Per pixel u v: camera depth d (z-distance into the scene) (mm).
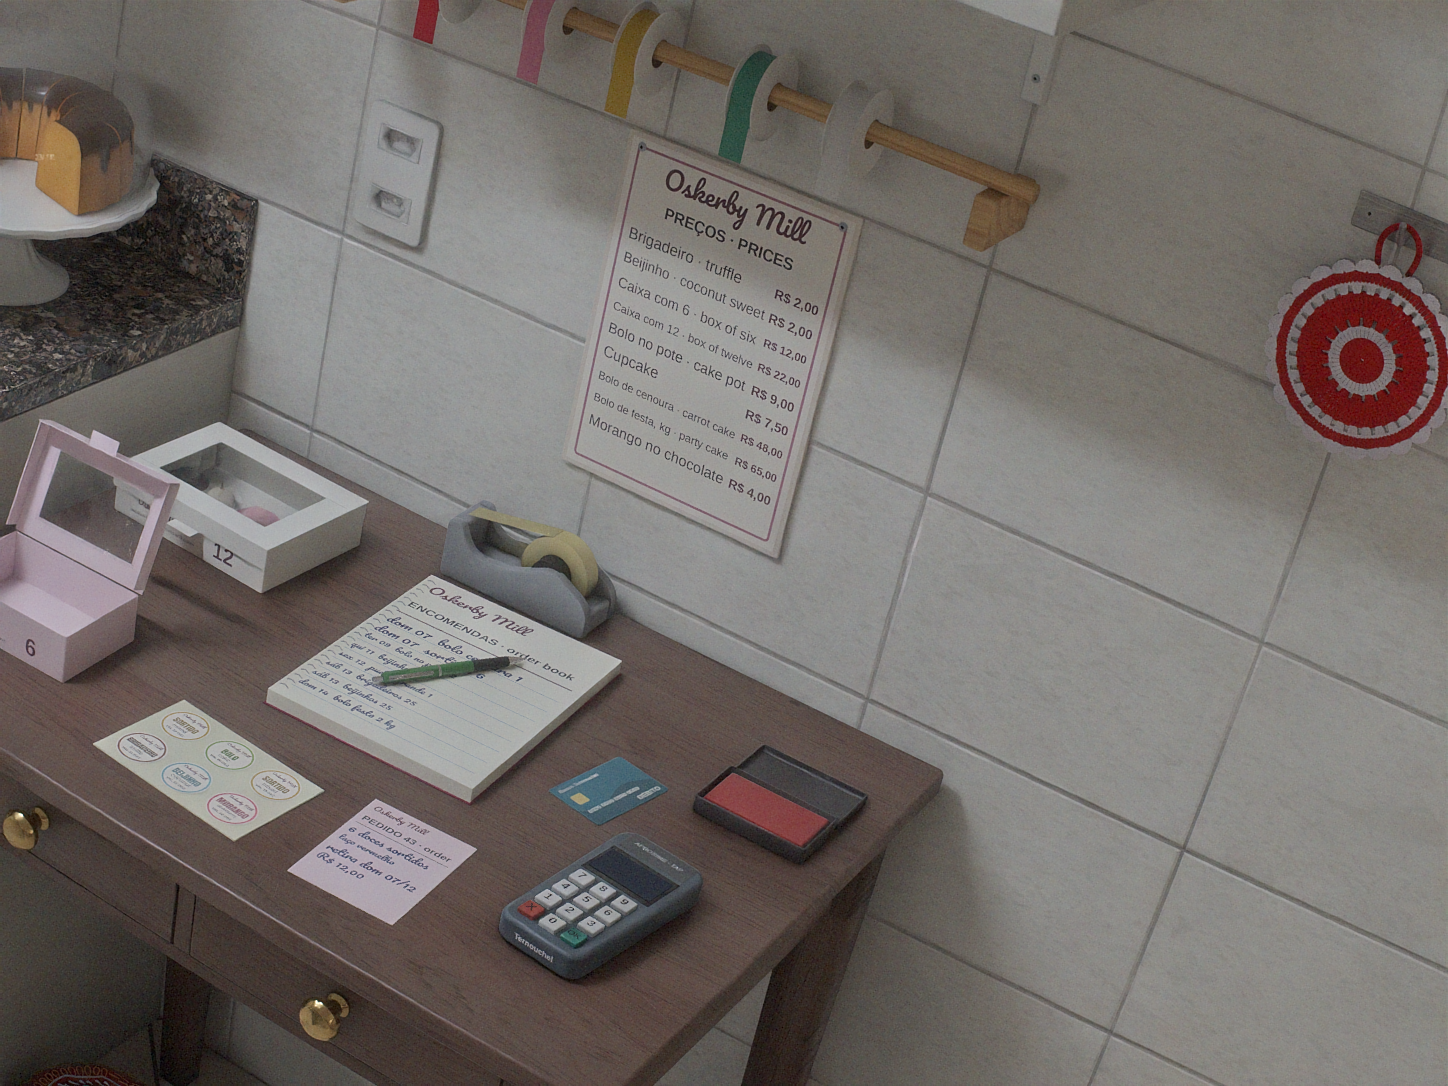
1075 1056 2005
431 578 2044
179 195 2214
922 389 1893
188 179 2202
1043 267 1810
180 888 1710
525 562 2058
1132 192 1755
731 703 1995
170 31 2173
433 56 2033
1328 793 1815
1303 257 1703
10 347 2023
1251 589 1800
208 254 2216
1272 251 1713
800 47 1857
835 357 1924
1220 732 1848
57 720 1757
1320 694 1795
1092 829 1931
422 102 2053
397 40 2047
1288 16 1654
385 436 2182
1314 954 1860
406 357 2143
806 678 2029
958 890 2015
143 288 2188
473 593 2065
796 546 1995
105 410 2090
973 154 1811
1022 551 1890
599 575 2060
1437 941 1801
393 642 1939
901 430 1913
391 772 1799
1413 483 1709
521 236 2042
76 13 2227
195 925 1711
